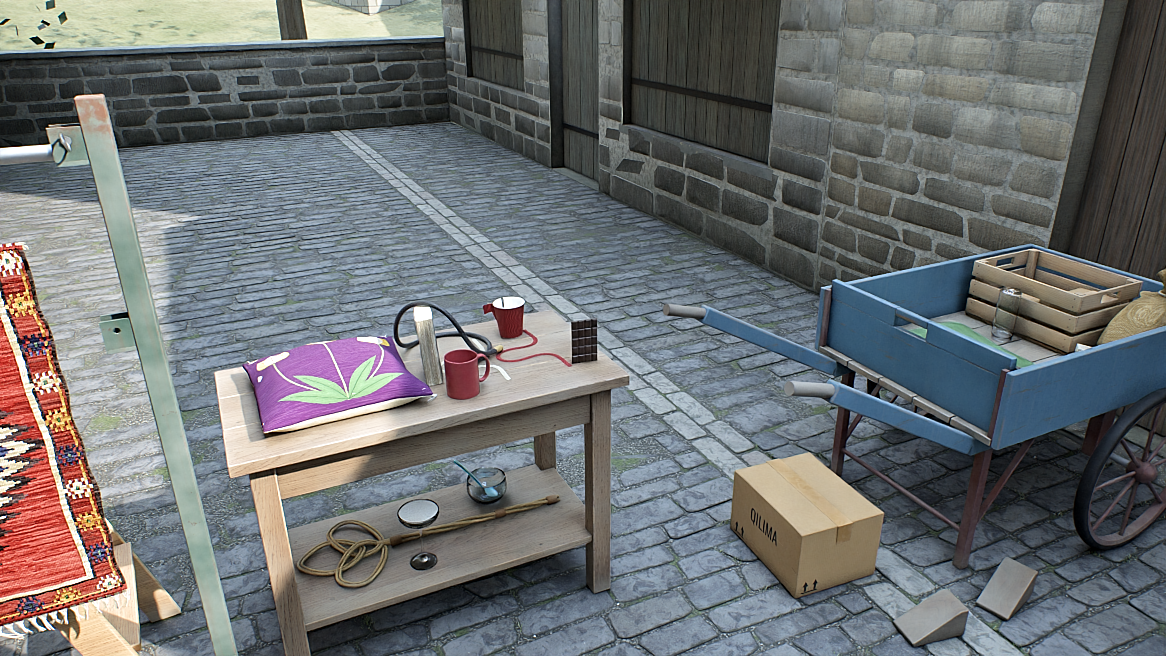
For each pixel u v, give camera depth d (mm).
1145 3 2872
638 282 4746
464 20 9117
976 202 3494
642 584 2372
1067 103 3054
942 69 3528
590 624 2228
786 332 4068
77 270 5027
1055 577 2388
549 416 2054
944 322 2783
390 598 2039
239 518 2689
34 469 1416
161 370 1432
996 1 3240
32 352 1349
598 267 4998
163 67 8699
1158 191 2947
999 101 3307
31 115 8345
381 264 5086
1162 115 2888
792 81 4395
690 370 3680
